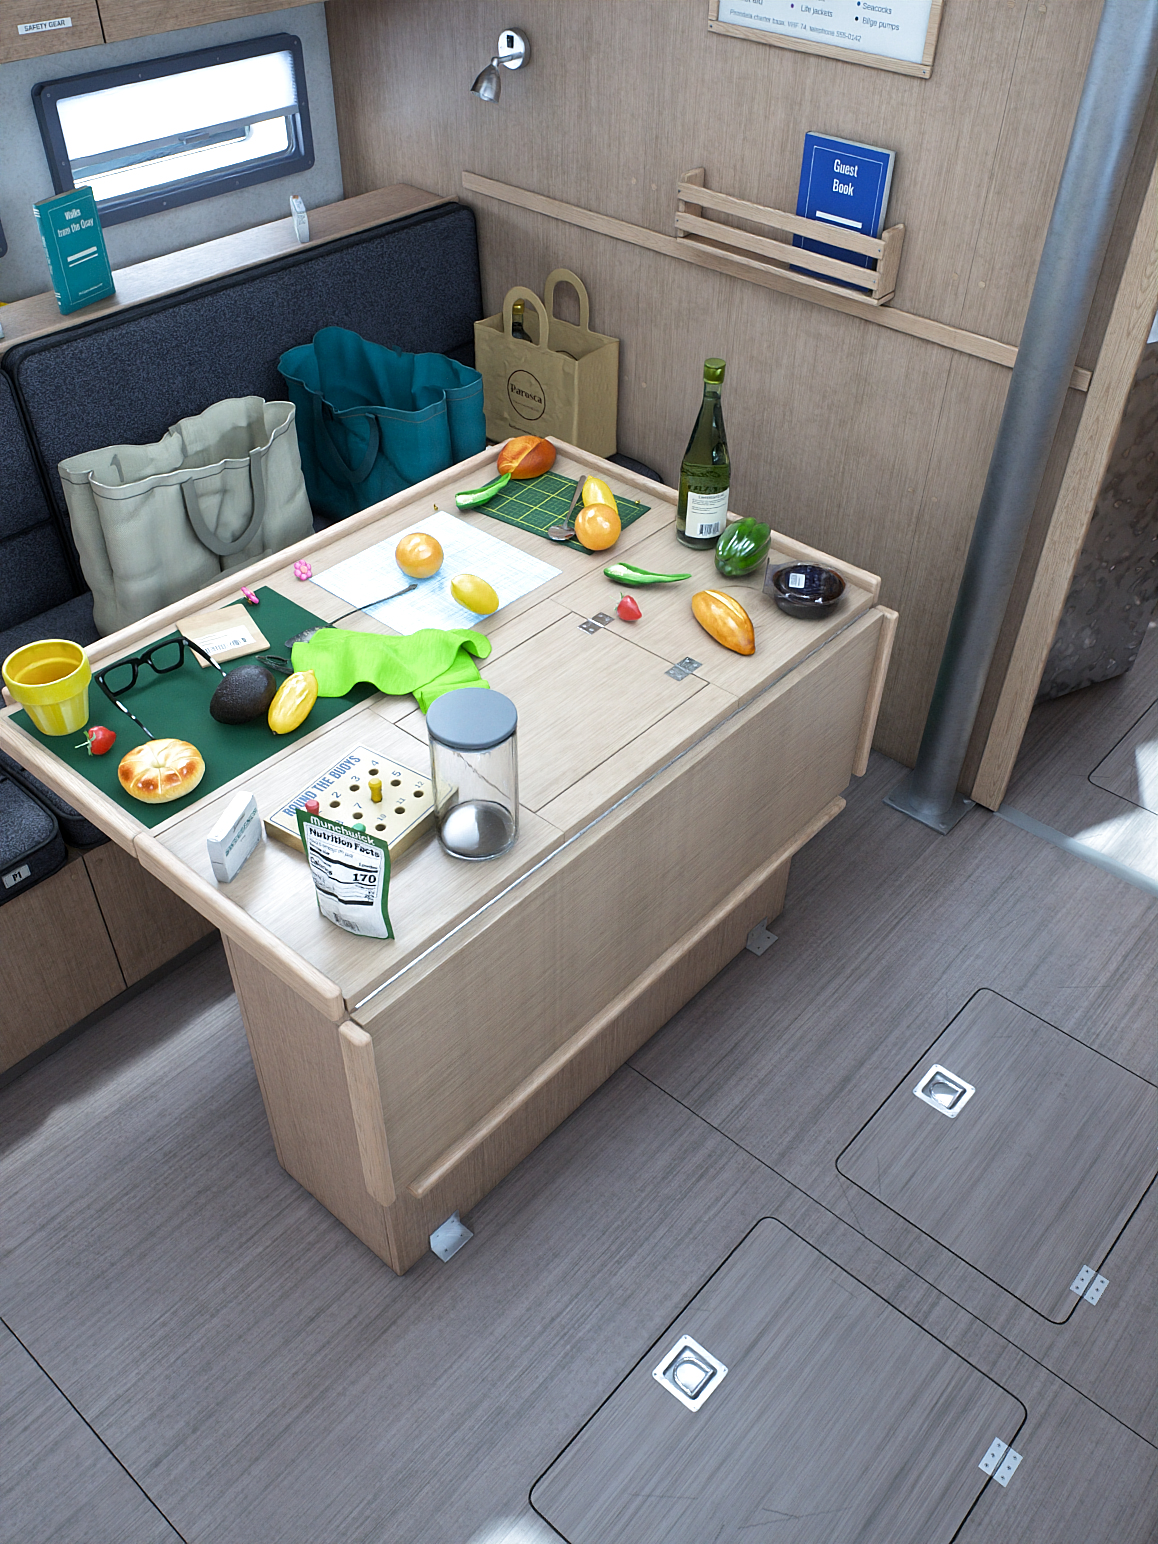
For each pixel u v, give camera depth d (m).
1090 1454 1.751
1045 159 1.987
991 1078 2.202
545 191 2.672
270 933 1.433
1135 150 1.897
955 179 2.095
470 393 2.349
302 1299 1.888
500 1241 1.962
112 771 1.658
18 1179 2.022
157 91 2.605
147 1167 2.042
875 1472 1.728
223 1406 1.774
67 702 1.669
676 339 2.637
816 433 2.523
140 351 2.342
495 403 2.851
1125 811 2.707
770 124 2.262
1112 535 2.681
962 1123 2.134
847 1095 2.170
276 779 1.653
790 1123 2.127
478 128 2.707
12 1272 1.909
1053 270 1.948
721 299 2.514
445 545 2.074
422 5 2.643
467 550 2.064
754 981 2.348
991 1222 2.003
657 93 2.381
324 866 1.408
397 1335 1.852
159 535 2.138
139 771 1.603
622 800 1.668
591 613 1.943
